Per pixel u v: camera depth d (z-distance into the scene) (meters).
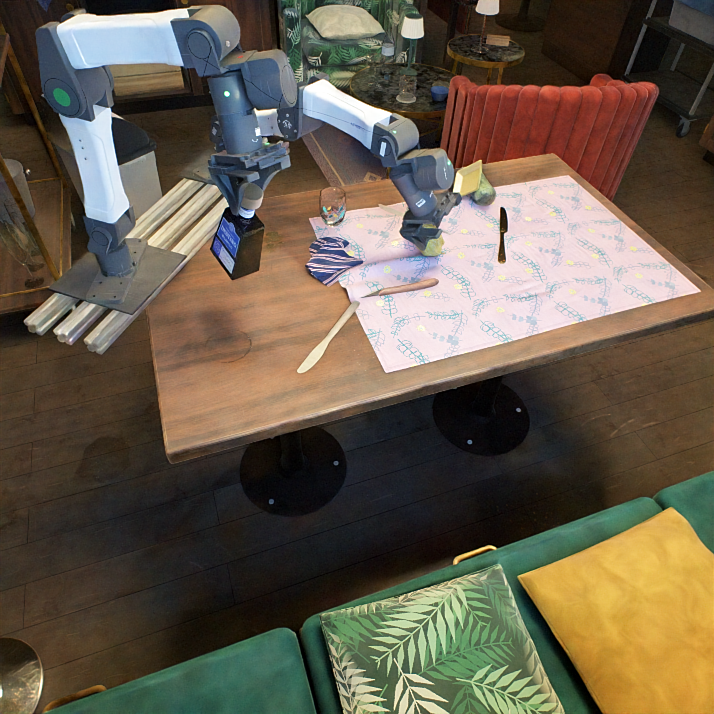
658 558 0.993
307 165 2.972
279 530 1.576
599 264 1.255
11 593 1.433
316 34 3.080
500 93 1.991
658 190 2.937
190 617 1.410
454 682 0.836
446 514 1.630
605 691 0.875
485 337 1.081
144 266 1.132
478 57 2.722
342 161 3.007
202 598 1.443
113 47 0.753
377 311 1.119
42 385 1.896
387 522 1.606
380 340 1.064
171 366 1.001
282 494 1.644
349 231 1.304
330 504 1.637
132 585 1.458
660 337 2.175
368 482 1.691
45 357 1.982
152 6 3.283
